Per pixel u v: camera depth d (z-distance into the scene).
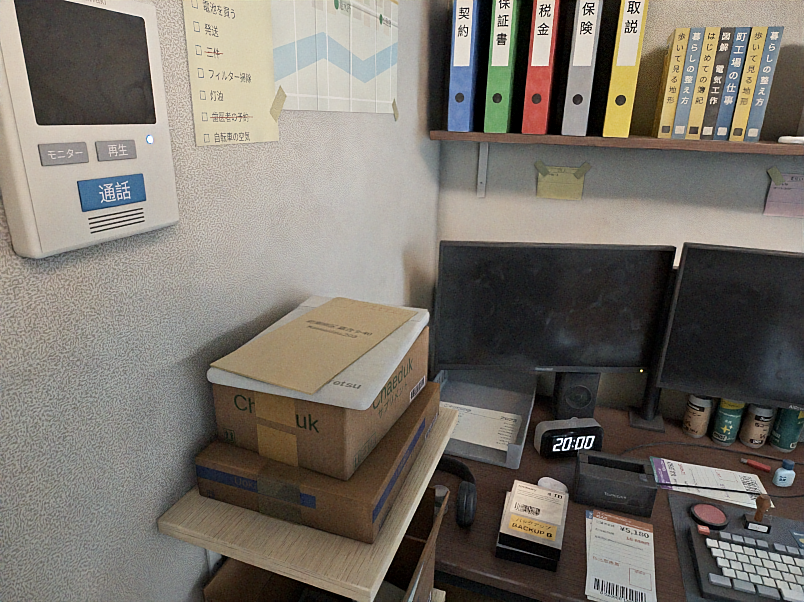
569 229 1.280
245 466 0.527
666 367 1.107
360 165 0.876
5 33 0.307
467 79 1.022
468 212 1.352
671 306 1.069
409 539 0.808
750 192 1.127
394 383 0.583
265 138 0.610
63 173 0.355
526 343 1.144
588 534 0.943
